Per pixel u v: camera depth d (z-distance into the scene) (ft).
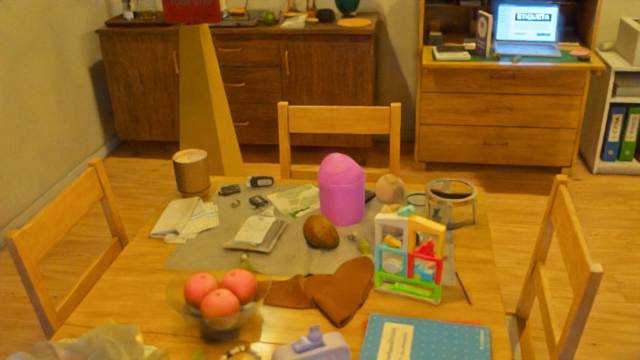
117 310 4.079
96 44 12.072
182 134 8.505
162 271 4.482
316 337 3.296
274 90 11.149
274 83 11.086
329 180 4.813
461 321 3.833
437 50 9.756
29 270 4.199
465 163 11.666
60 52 10.857
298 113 6.362
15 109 9.688
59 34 10.800
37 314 4.361
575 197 10.287
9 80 9.511
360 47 10.517
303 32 10.522
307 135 11.449
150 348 3.724
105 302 4.163
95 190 5.132
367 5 11.632
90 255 9.155
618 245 8.908
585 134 11.617
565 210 4.272
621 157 10.960
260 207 5.285
